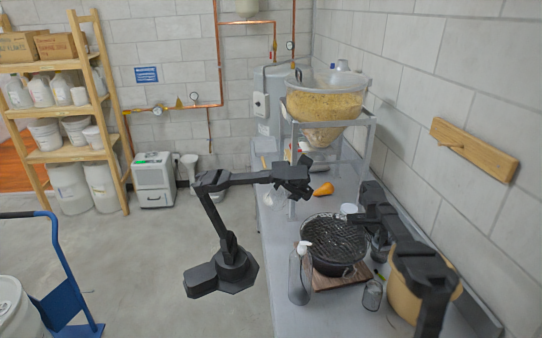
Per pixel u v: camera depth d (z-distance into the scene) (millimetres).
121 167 3088
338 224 1134
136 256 2351
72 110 2342
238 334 1750
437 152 1031
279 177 882
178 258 2315
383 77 1382
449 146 938
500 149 778
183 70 2669
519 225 737
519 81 715
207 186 909
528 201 710
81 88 2345
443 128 961
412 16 1126
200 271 1072
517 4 709
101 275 2192
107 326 1830
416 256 647
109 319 1872
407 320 897
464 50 881
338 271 1039
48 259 2358
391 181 1364
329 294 1017
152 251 2394
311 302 994
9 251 2457
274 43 2356
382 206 789
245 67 2679
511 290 770
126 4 2411
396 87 1274
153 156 2785
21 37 2132
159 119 2868
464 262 930
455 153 944
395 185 1330
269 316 1844
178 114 2853
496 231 805
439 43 987
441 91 992
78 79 2666
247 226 2617
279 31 2553
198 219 2734
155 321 1848
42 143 2545
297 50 2630
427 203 1103
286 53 2638
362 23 1567
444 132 957
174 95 2769
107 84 2697
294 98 1314
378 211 784
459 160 928
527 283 725
